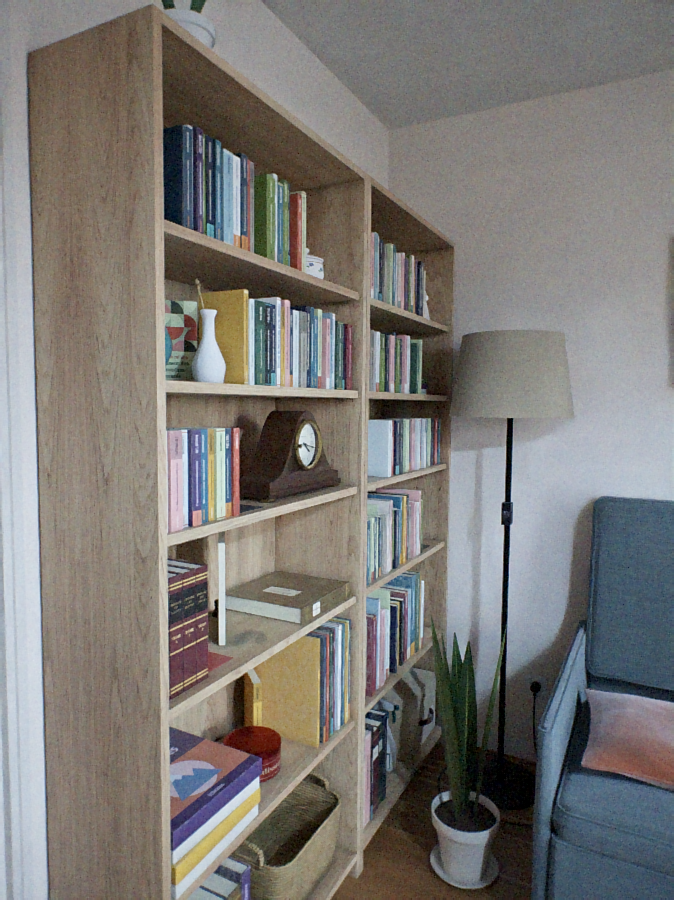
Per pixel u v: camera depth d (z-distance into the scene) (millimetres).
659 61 2002
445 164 2422
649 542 2028
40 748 1190
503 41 1900
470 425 2436
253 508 1323
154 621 1035
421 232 2152
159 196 990
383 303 1819
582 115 2183
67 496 1119
